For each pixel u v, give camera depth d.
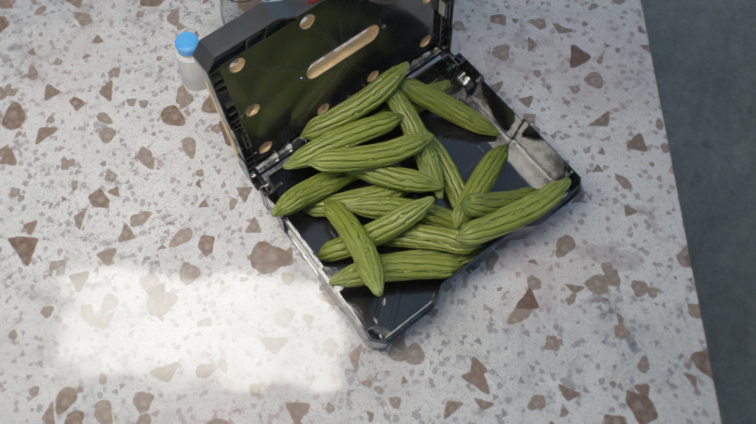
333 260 0.931
